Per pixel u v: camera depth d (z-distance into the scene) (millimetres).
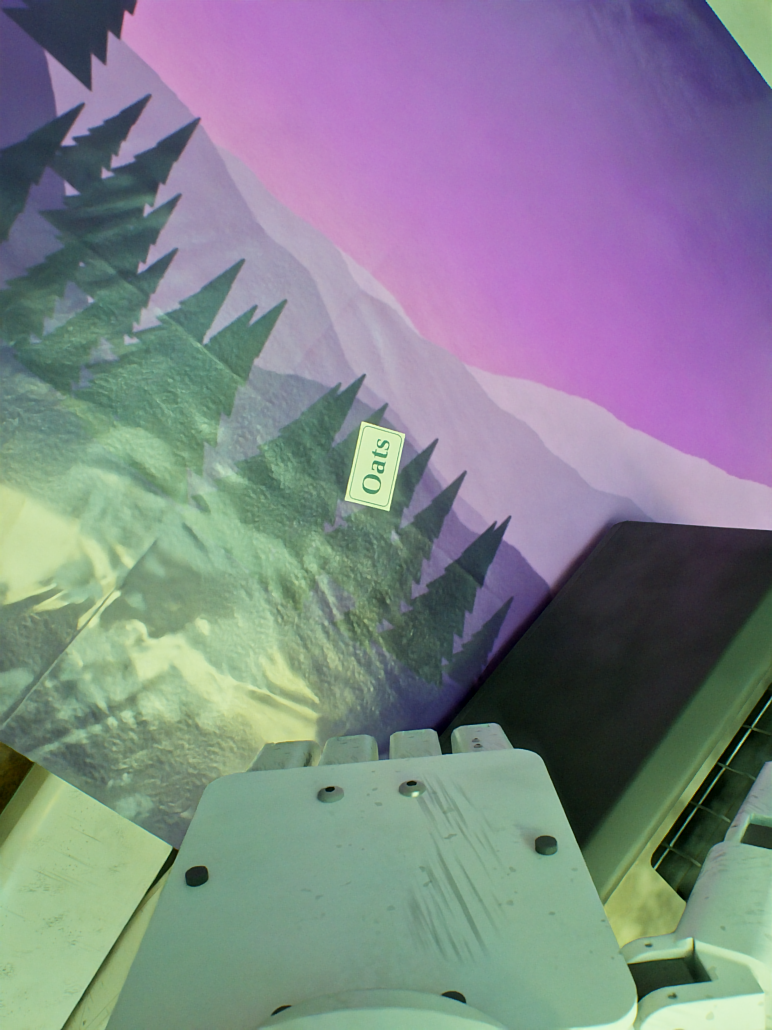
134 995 119
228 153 458
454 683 516
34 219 418
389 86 497
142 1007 117
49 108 420
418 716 506
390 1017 87
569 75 551
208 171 453
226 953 127
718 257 605
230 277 459
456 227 516
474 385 522
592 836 356
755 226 620
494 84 527
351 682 488
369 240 492
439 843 152
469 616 520
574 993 113
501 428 530
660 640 424
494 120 527
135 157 438
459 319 517
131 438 437
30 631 418
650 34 579
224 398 458
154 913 138
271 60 468
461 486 518
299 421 475
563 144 549
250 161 463
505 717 463
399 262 500
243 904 139
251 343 464
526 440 537
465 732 233
